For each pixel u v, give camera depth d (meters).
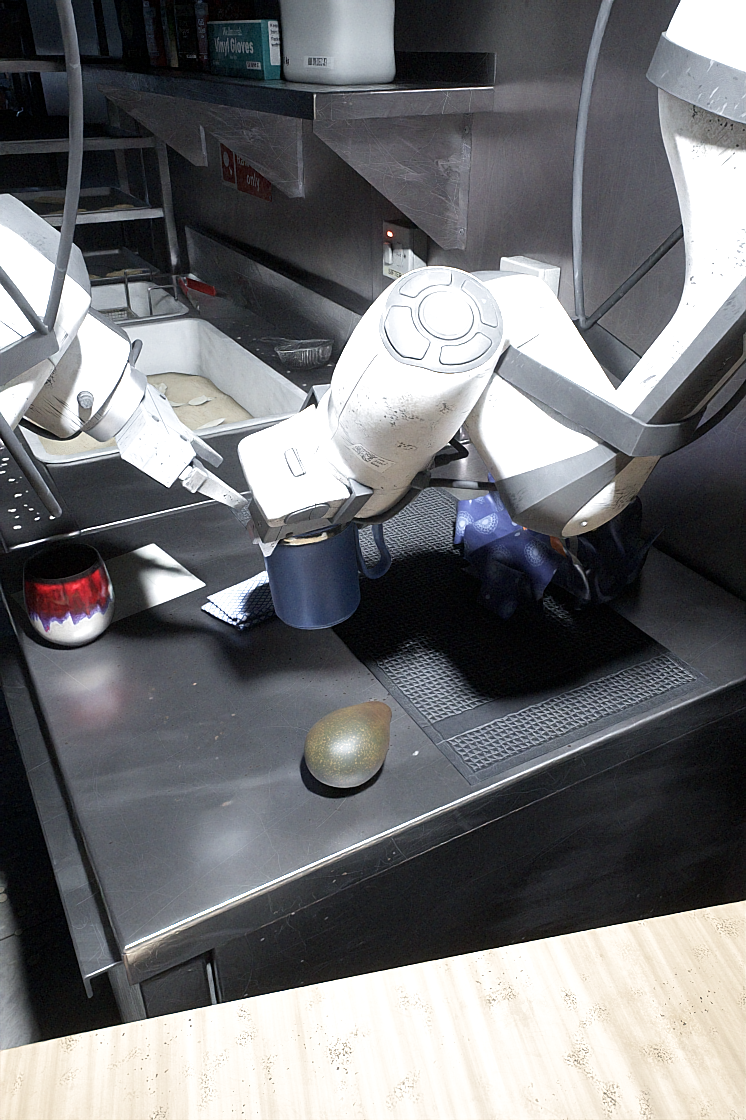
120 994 1.057
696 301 0.440
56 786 0.801
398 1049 0.584
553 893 0.856
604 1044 0.587
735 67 0.378
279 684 0.842
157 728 0.790
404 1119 0.547
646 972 0.631
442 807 0.707
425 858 0.724
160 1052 0.584
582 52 0.987
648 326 1.000
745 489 0.937
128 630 0.921
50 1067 0.577
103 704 0.819
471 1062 0.577
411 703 0.812
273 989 0.704
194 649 0.892
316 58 1.163
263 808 0.707
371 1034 0.593
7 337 0.485
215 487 0.654
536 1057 0.579
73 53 0.373
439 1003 0.611
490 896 0.801
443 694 0.823
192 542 1.082
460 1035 0.592
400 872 0.715
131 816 0.701
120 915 0.623
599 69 0.971
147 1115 0.551
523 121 1.099
